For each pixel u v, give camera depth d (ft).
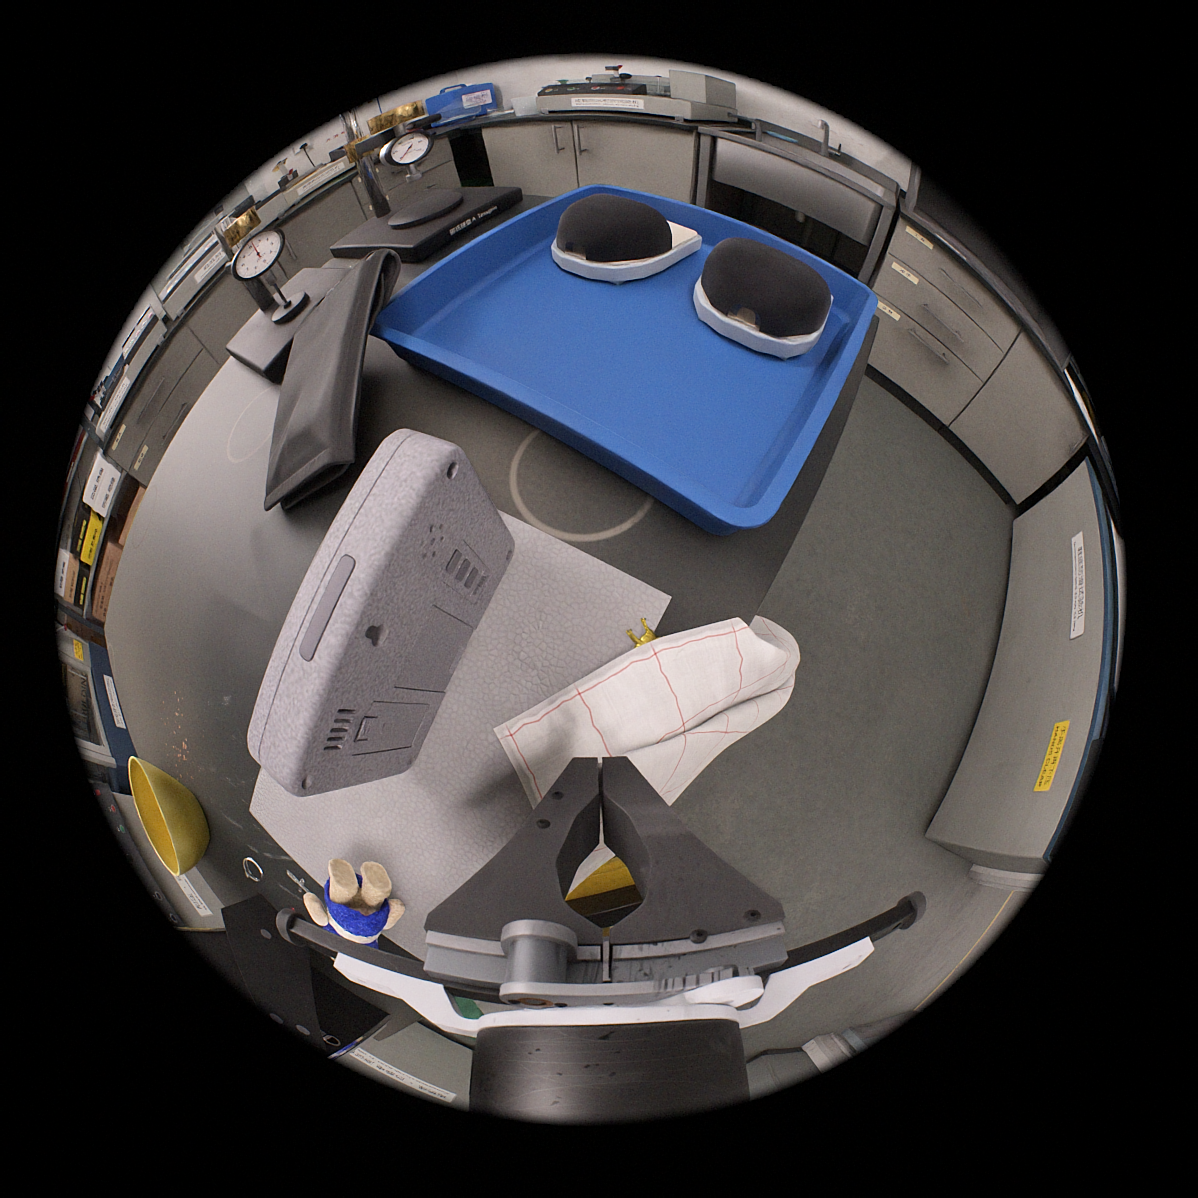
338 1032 0.254
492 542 0.603
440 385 0.850
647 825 0.366
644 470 0.605
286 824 0.608
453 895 0.275
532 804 0.603
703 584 0.707
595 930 0.248
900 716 2.989
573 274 0.918
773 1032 2.042
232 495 0.833
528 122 2.337
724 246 0.692
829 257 3.843
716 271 0.710
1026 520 2.864
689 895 0.277
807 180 1.909
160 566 0.810
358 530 0.382
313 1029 0.189
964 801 2.243
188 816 0.514
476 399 0.831
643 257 0.826
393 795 0.625
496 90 2.206
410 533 0.401
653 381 0.803
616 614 0.685
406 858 0.594
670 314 0.858
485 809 0.616
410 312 0.826
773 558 0.712
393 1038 1.604
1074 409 1.085
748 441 0.758
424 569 0.456
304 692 0.344
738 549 0.719
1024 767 1.601
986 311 1.629
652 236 0.772
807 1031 1.916
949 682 3.007
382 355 0.899
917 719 2.962
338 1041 0.207
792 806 2.893
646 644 0.643
